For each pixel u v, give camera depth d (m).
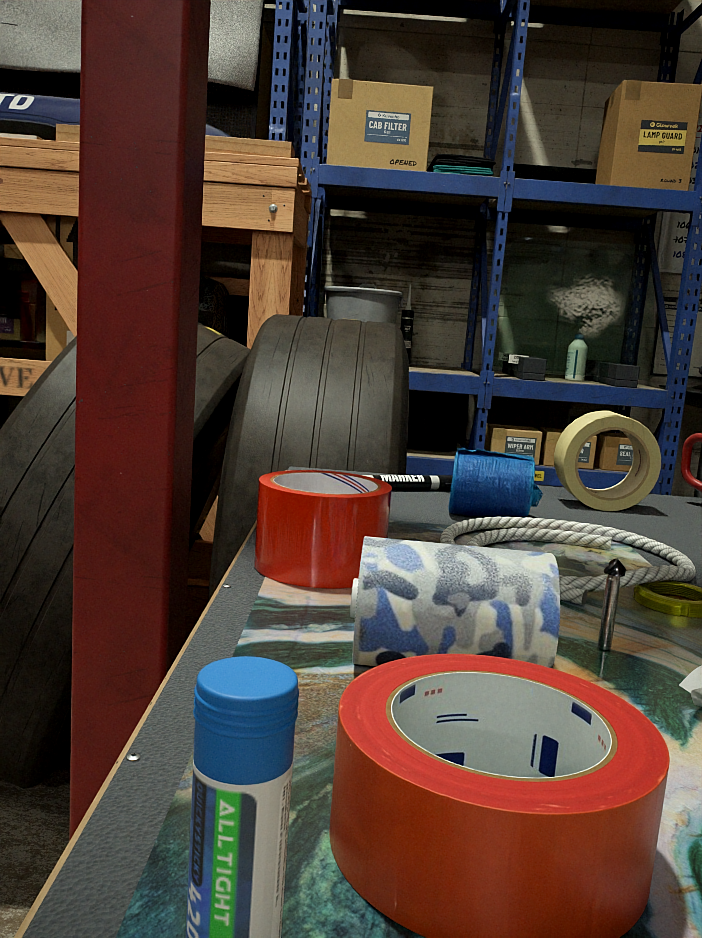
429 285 3.408
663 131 2.705
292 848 0.286
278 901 0.209
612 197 2.708
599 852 0.241
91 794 0.871
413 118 2.729
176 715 0.375
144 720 0.381
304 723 0.375
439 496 0.913
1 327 2.849
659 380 3.453
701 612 0.563
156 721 0.368
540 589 0.411
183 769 0.331
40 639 1.281
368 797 0.258
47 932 0.241
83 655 0.844
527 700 0.324
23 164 2.150
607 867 0.243
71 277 2.225
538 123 3.288
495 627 0.407
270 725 0.195
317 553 0.561
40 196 2.167
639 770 0.262
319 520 0.557
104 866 0.271
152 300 0.779
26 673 1.297
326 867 0.277
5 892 1.407
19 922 1.341
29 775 1.456
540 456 2.990
